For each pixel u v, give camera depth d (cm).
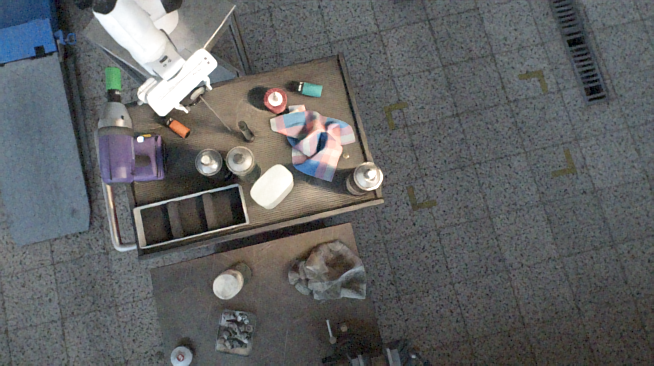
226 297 91.3
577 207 200.9
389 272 198.4
